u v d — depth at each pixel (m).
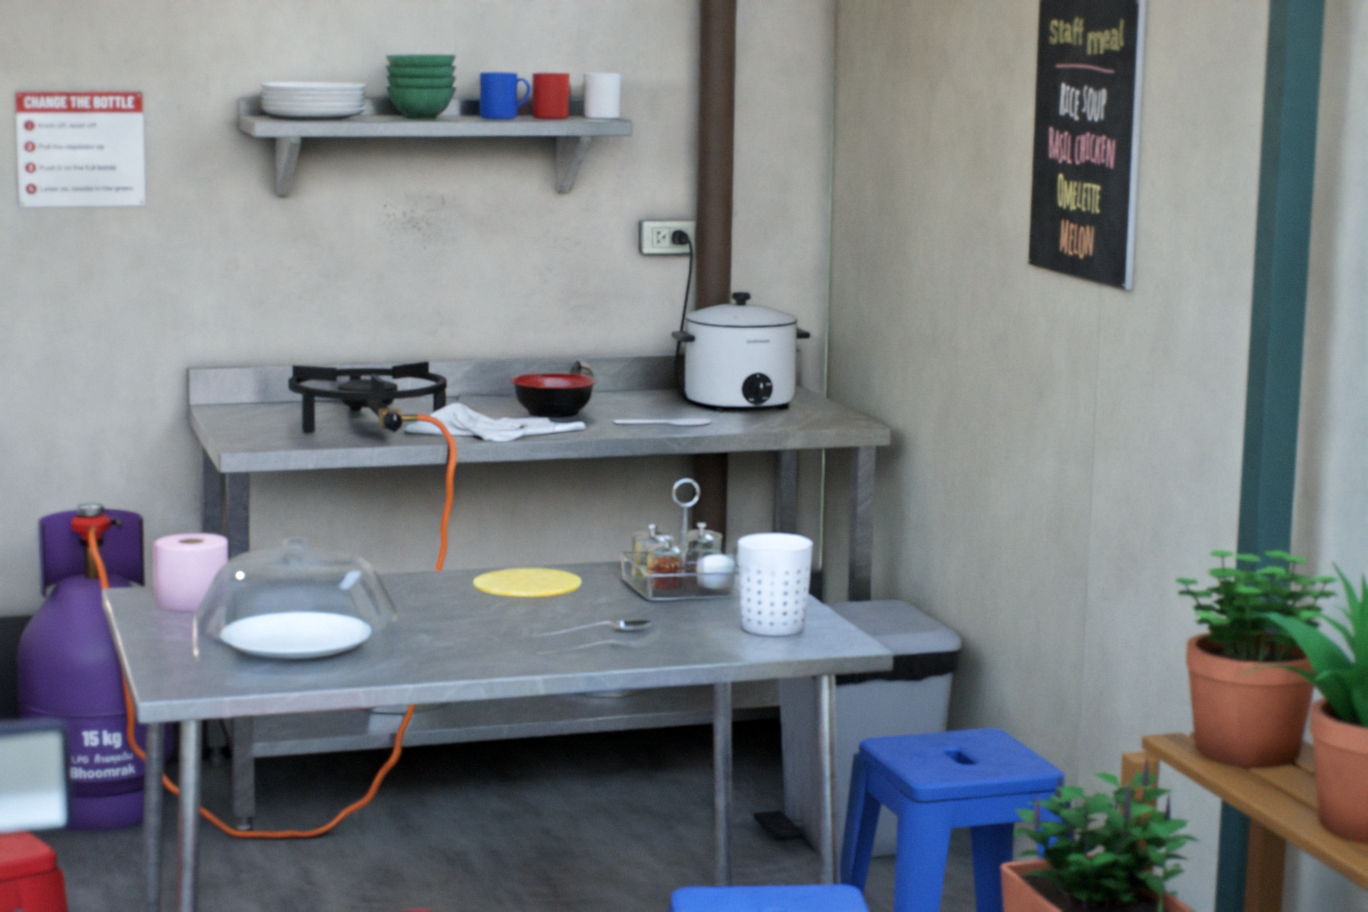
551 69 5.412
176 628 3.705
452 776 5.367
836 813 3.725
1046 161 4.534
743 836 5.018
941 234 5.049
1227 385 3.958
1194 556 4.085
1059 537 4.575
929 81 5.076
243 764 4.925
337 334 5.382
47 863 3.572
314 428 5.003
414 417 4.884
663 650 3.627
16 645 5.282
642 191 5.525
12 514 5.248
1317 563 3.720
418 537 5.521
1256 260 3.605
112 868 4.778
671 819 5.114
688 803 5.216
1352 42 3.571
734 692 5.333
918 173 5.153
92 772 4.942
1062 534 4.562
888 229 5.326
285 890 4.679
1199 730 3.355
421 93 5.138
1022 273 4.683
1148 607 4.248
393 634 3.692
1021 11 4.640
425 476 5.500
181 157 5.213
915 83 5.148
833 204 5.642
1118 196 4.266
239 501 4.824
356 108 5.092
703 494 5.601
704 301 5.521
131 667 3.492
